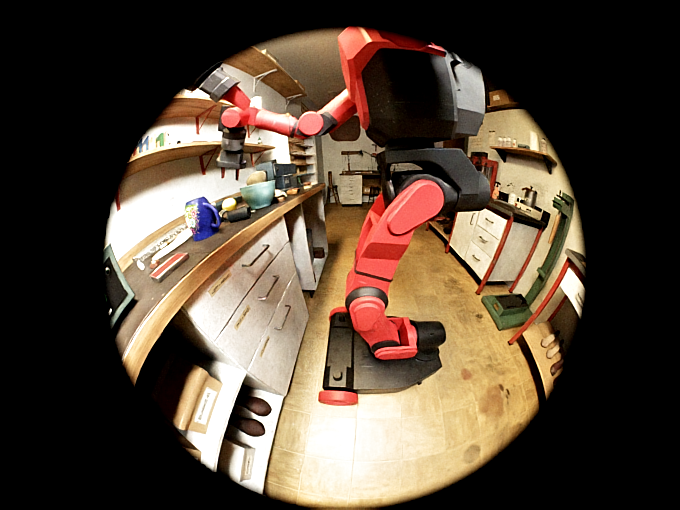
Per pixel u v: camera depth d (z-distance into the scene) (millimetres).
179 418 149
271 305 583
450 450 372
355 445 498
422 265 1725
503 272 1134
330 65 1144
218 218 362
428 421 551
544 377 337
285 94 1309
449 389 672
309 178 2292
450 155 241
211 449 162
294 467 379
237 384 369
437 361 695
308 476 342
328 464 411
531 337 613
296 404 680
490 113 932
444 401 622
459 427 468
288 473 342
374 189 4220
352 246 2158
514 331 858
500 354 750
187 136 477
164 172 427
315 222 1602
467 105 148
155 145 234
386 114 194
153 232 433
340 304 1312
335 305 1304
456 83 123
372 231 358
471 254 1379
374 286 472
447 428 487
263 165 825
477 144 1466
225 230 407
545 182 598
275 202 690
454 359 823
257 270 494
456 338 948
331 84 1742
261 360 481
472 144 1575
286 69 1084
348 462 421
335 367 688
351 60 124
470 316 1083
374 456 440
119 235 232
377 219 403
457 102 151
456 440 410
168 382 219
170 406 162
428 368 672
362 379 668
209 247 312
